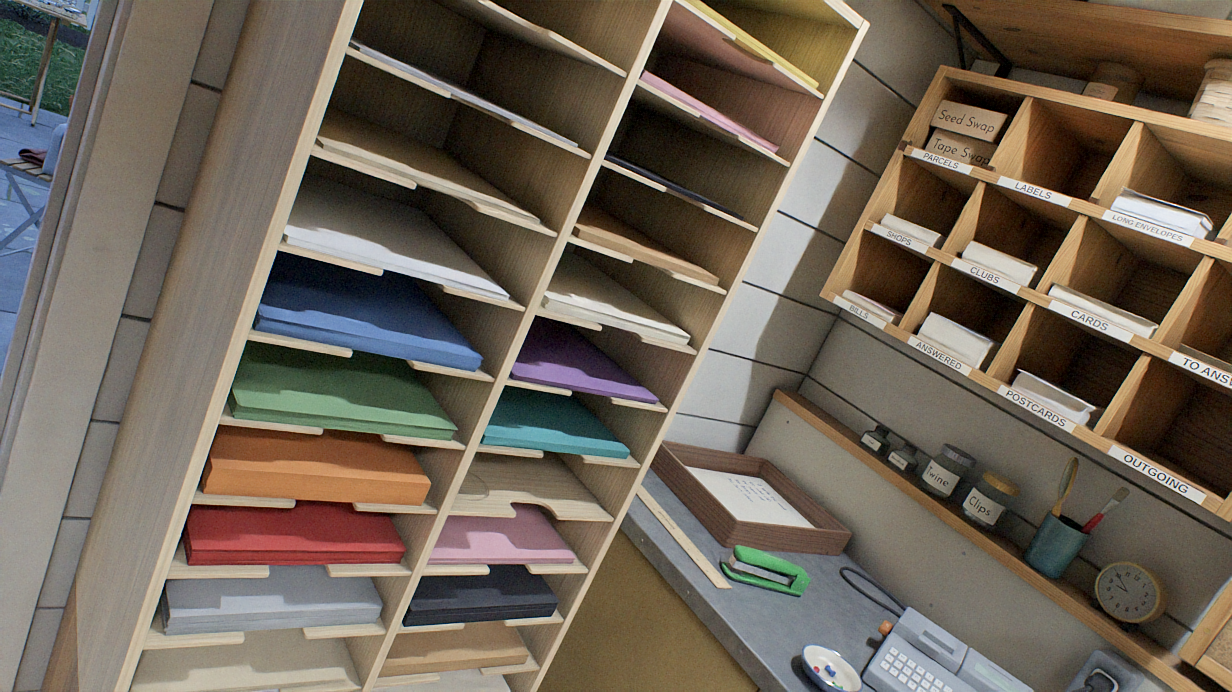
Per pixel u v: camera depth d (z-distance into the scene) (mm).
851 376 1562
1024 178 1219
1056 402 1052
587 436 958
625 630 1172
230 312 645
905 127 1463
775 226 1393
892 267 1407
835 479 1456
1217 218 1139
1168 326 958
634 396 925
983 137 1201
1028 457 1285
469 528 964
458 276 747
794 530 1283
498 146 878
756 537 1239
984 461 1337
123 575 770
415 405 816
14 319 2632
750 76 939
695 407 1497
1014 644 1175
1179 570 1105
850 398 1555
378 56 601
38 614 982
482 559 919
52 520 925
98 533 908
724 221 946
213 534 739
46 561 943
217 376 639
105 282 844
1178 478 920
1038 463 1271
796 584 1154
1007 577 1200
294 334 668
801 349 1596
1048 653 1138
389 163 670
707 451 1463
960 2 1243
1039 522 1254
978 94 1260
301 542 785
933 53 1413
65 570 975
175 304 813
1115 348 1209
